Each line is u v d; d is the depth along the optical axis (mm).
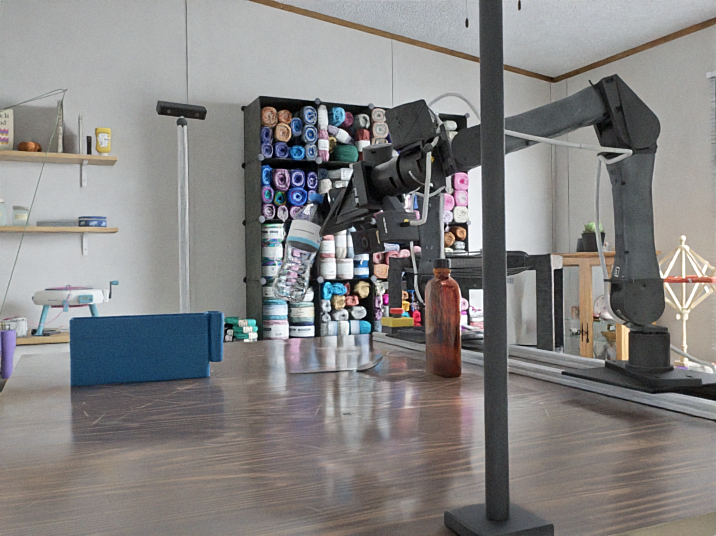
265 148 3309
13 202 3157
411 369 1287
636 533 507
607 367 1111
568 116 1011
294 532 510
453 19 3735
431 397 1016
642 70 3859
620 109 999
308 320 3387
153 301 3424
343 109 3601
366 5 3658
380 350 1575
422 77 4103
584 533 501
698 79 3527
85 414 929
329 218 1201
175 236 3472
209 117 3551
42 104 3212
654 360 1008
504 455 497
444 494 590
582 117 1011
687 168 3595
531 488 602
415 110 1009
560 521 524
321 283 3440
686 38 3590
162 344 1199
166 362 1201
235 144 3609
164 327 1200
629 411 903
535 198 4464
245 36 3636
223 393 1070
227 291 3586
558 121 1010
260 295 3309
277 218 3328
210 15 3556
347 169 3538
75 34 3276
